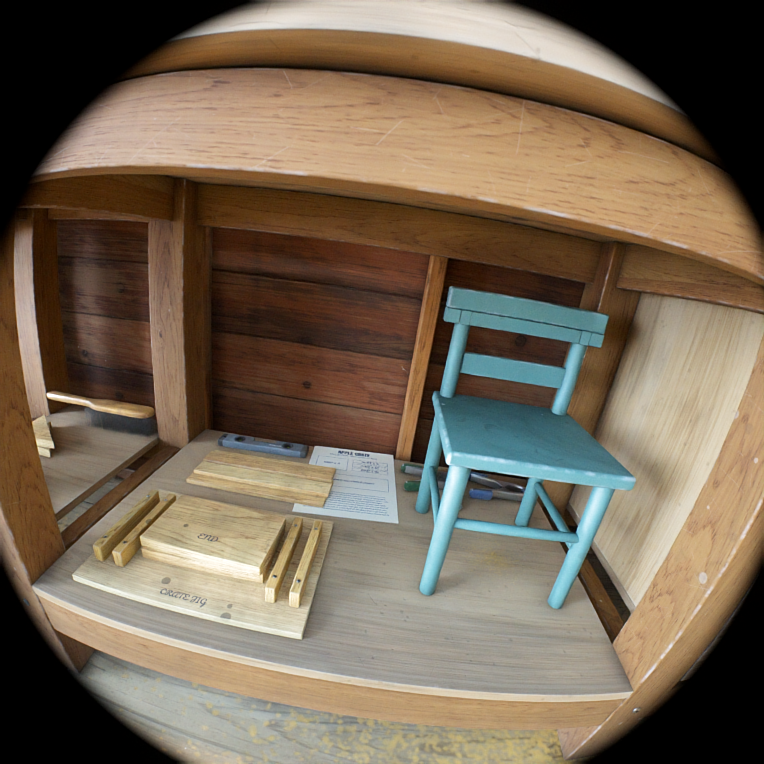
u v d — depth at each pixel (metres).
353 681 0.429
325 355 1.000
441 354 0.977
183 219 0.713
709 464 0.484
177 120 0.236
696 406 0.528
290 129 0.236
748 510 0.327
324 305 0.952
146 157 0.246
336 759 0.502
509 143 0.231
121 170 0.265
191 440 0.904
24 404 0.417
